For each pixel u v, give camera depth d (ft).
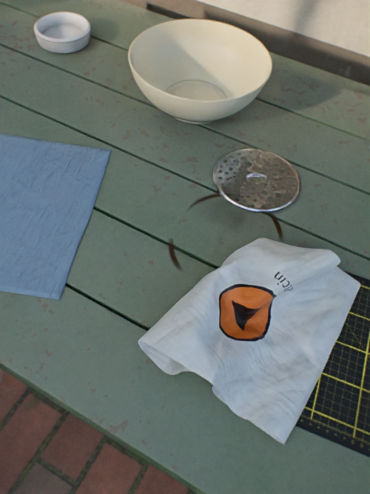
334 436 1.671
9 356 1.791
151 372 1.785
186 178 2.435
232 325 1.835
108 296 1.973
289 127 2.717
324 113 2.814
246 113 2.774
